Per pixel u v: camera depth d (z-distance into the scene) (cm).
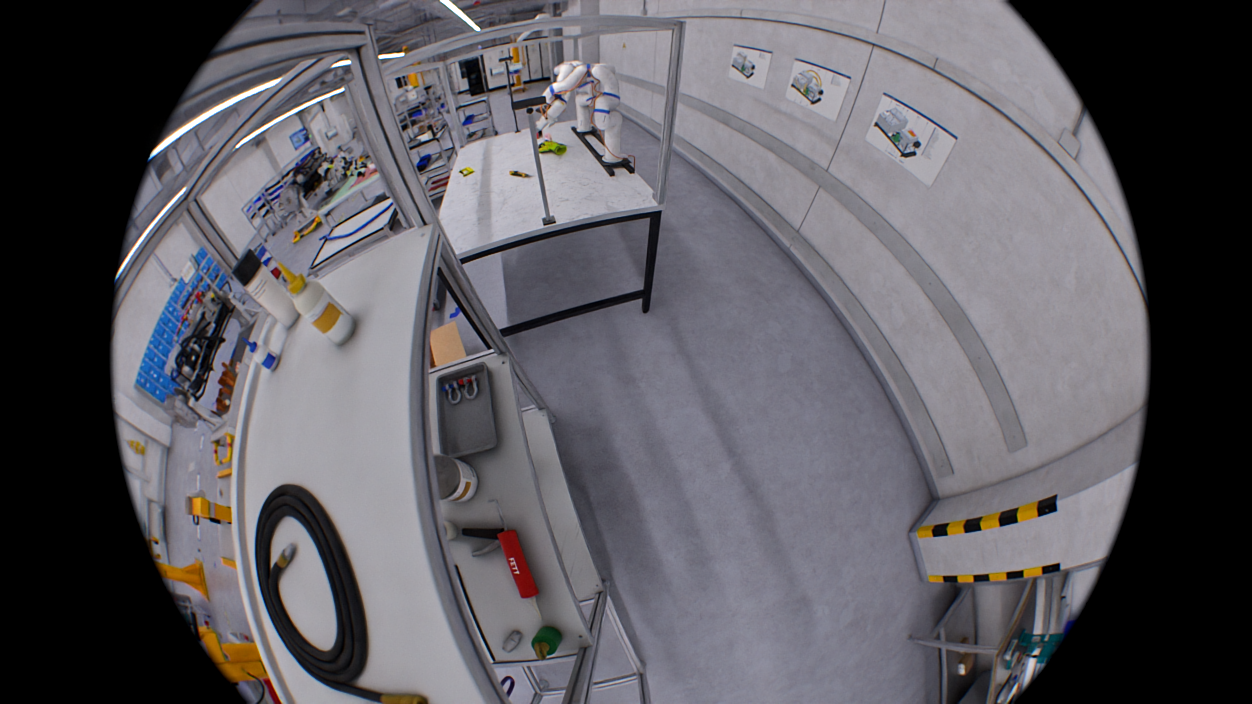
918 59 46.2
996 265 68.6
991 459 81.5
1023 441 56.7
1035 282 44.2
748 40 152.0
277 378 27.9
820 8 73.6
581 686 31.5
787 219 233.6
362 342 32.5
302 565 14.6
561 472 128.5
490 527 65.8
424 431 30.4
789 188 214.6
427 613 16.8
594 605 84.7
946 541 85.9
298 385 27.8
